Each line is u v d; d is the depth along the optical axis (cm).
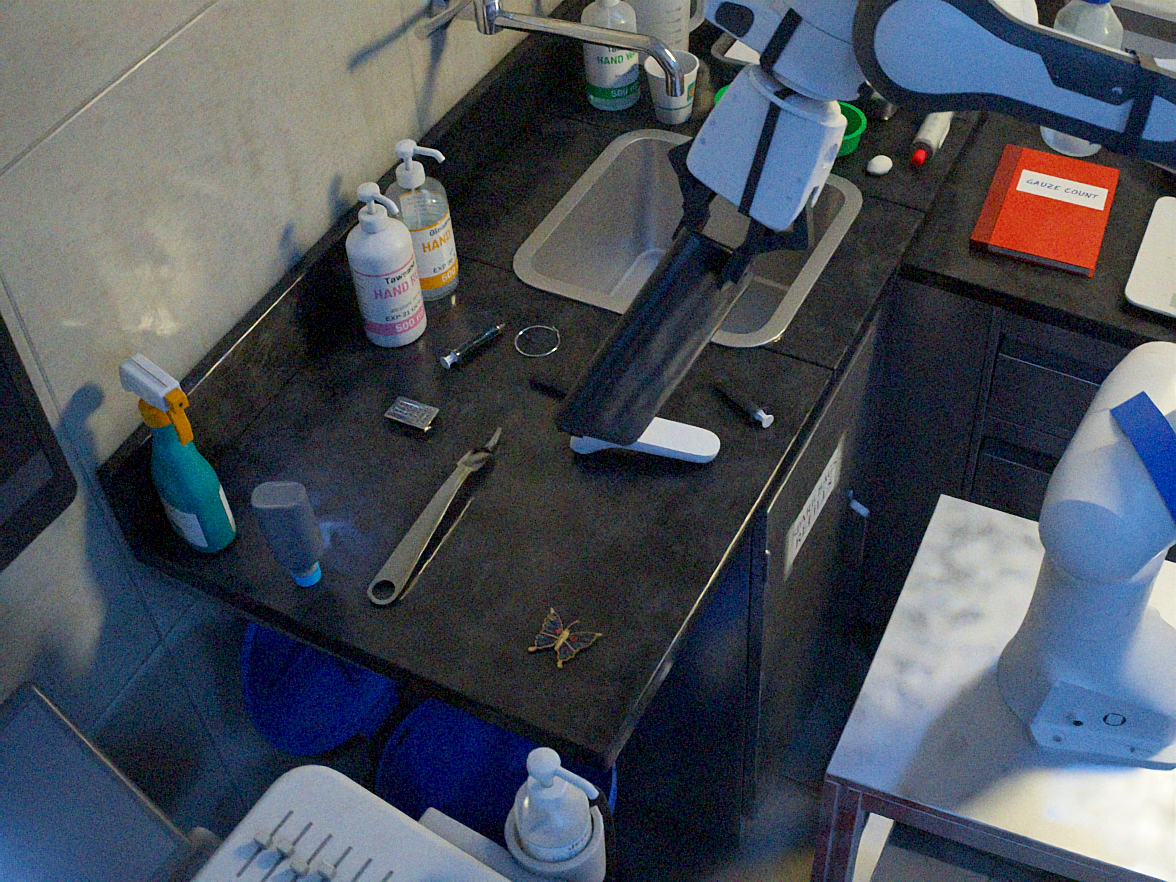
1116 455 112.8
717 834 208.8
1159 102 86.7
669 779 204.0
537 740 127.4
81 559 138.7
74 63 117.5
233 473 149.5
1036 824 133.2
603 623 133.2
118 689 150.1
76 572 138.5
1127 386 119.8
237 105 139.0
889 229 169.2
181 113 132.1
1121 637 130.7
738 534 139.3
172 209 135.4
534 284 165.9
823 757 218.1
